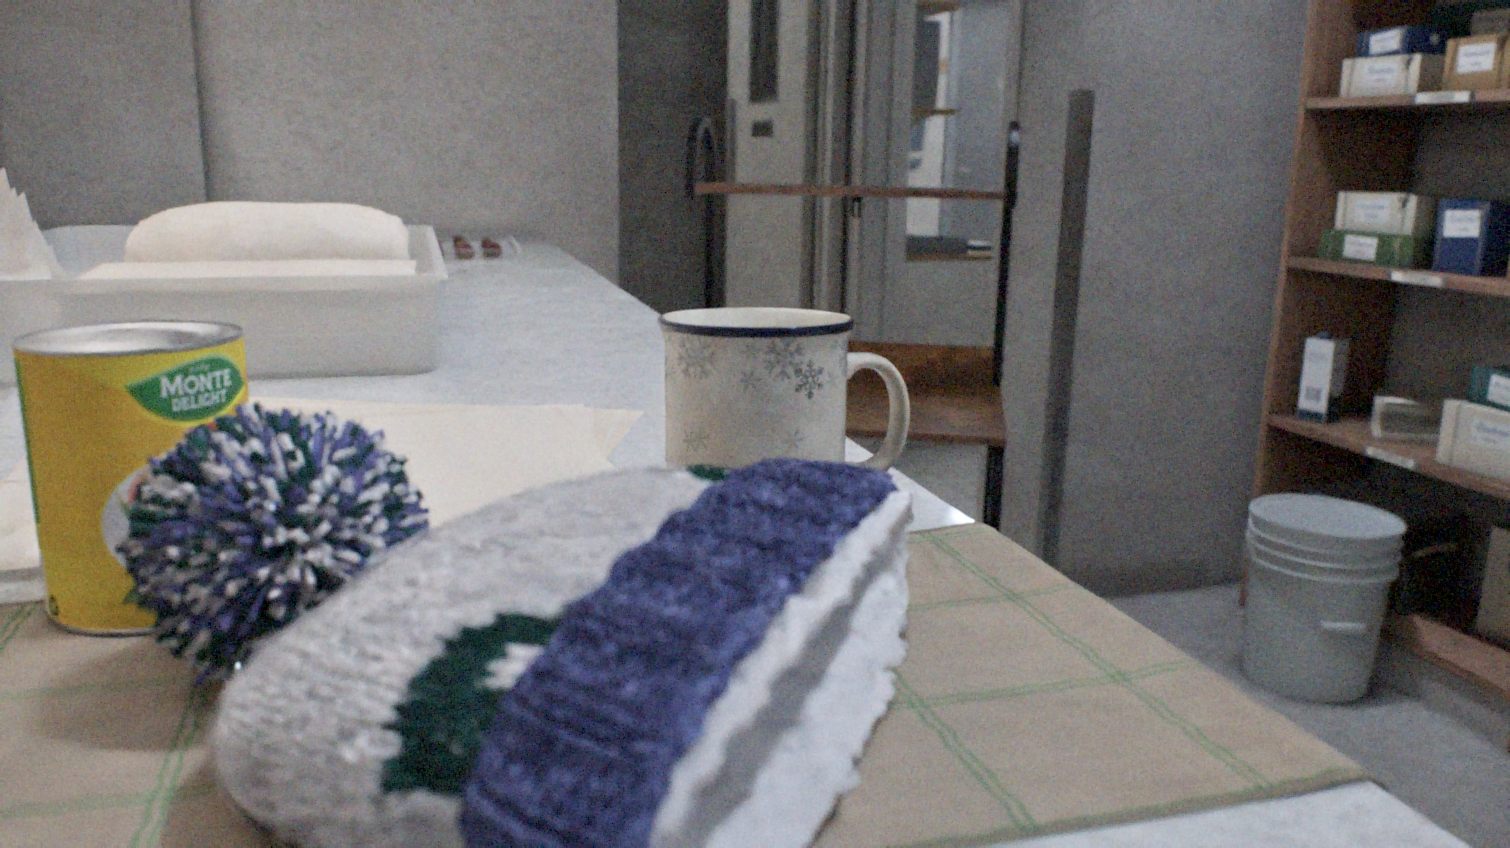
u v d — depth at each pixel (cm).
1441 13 252.5
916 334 436.9
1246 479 302.6
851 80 399.5
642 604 25.7
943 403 193.6
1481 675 226.1
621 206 524.6
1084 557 293.7
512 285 150.3
